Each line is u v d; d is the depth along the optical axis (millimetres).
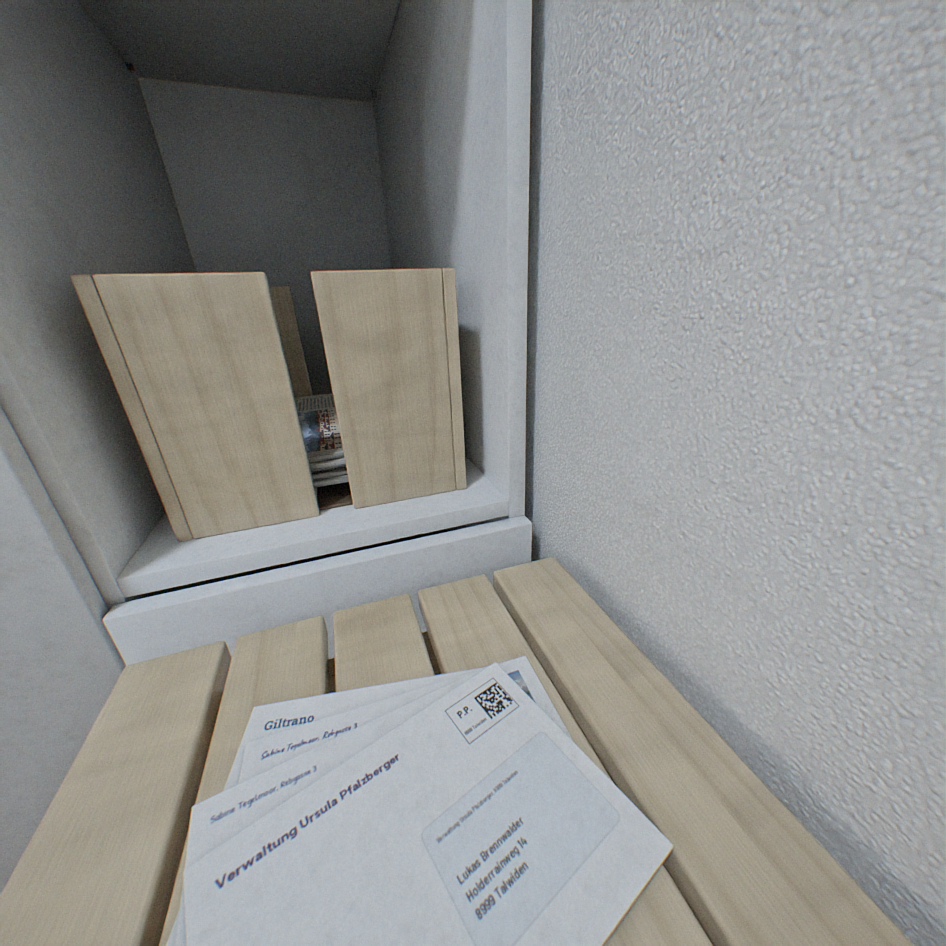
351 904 158
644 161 225
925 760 153
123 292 289
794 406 173
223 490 359
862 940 152
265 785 199
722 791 194
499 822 179
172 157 641
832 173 149
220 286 305
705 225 197
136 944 159
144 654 327
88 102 431
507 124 291
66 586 291
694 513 232
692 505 233
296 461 370
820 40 147
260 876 166
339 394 360
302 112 670
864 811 176
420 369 375
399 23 484
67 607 296
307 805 188
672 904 161
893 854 169
